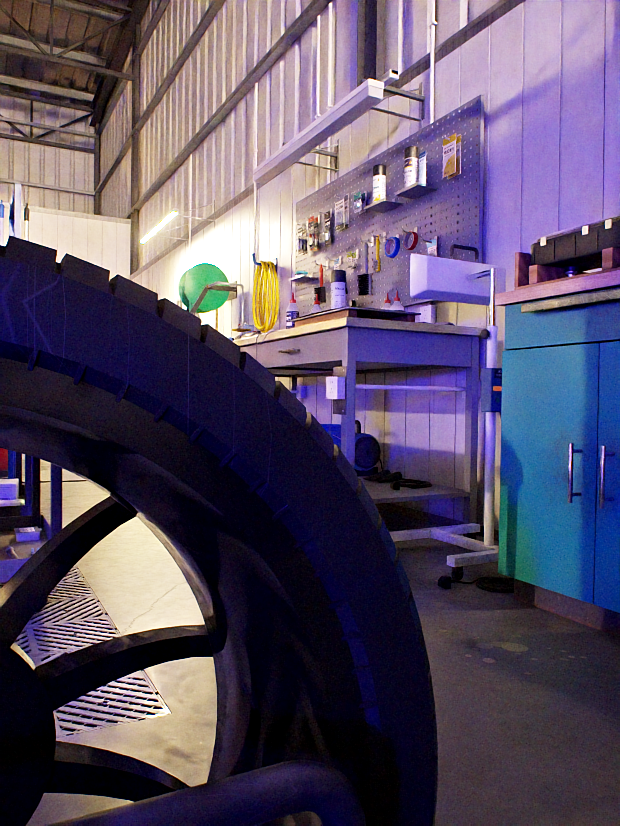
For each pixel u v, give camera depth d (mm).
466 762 1035
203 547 384
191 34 6756
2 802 419
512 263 2640
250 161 5300
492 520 2257
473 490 2760
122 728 1131
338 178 3788
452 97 2964
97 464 354
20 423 325
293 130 4598
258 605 388
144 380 318
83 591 1938
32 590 438
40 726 431
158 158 7889
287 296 4503
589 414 1611
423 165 2974
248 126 5338
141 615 1729
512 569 1840
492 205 2740
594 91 2286
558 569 1695
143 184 8558
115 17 9118
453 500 2964
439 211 2975
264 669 405
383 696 377
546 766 1025
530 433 1781
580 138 2341
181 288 5326
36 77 10658
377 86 2774
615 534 1545
